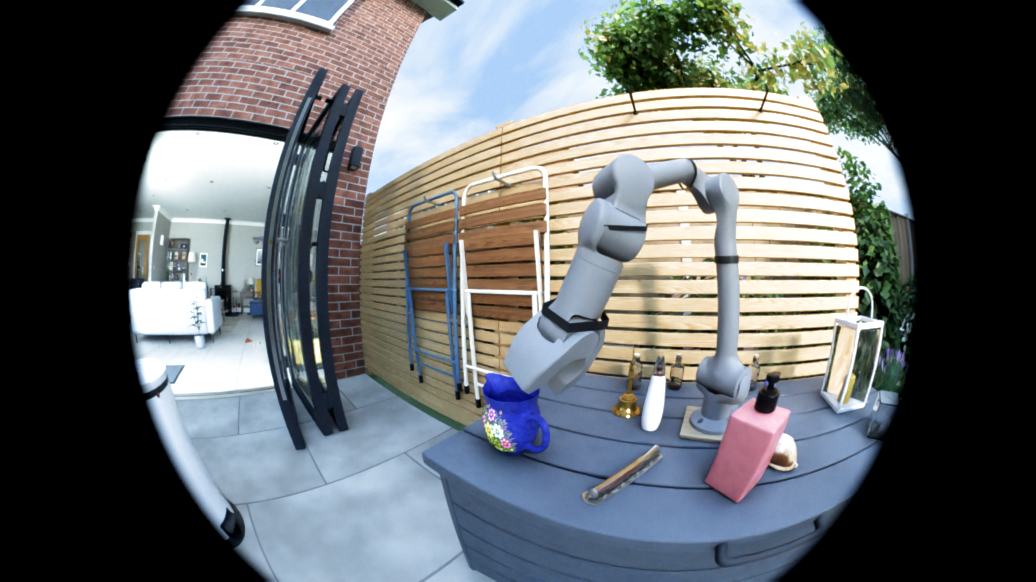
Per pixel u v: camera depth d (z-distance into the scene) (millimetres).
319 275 933
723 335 333
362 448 856
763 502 103
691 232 651
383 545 350
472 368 1035
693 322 649
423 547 395
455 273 1083
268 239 647
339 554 226
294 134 657
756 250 530
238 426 504
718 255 338
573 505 225
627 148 748
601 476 282
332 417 1007
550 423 454
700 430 323
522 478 288
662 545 127
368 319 1732
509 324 1006
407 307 1293
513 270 920
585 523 190
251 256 3731
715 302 610
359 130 1655
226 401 604
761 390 188
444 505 621
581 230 298
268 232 644
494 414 339
